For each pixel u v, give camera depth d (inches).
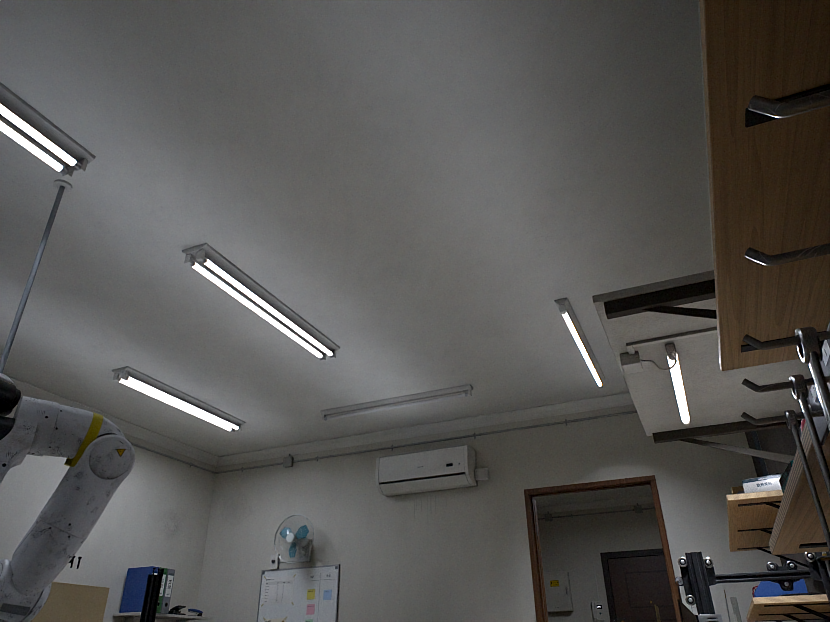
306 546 198.19
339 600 195.49
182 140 93.58
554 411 193.26
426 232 114.48
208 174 100.17
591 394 186.15
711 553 160.28
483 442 199.21
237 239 115.69
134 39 78.32
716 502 164.94
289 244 117.27
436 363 165.30
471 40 79.03
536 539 181.38
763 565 154.64
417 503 199.19
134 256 120.13
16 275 125.50
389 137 93.54
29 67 81.81
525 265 124.50
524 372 171.20
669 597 284.89
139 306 137.00
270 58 81.03
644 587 290.71
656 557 294.16
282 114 89.36
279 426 208.20
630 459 178.61
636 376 65.50
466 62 81.93
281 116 89.68
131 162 97.56
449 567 186.04
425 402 182.39
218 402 188.27
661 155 97.59
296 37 78.35
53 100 86.65
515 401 190.48
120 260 121.27
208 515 230.03
